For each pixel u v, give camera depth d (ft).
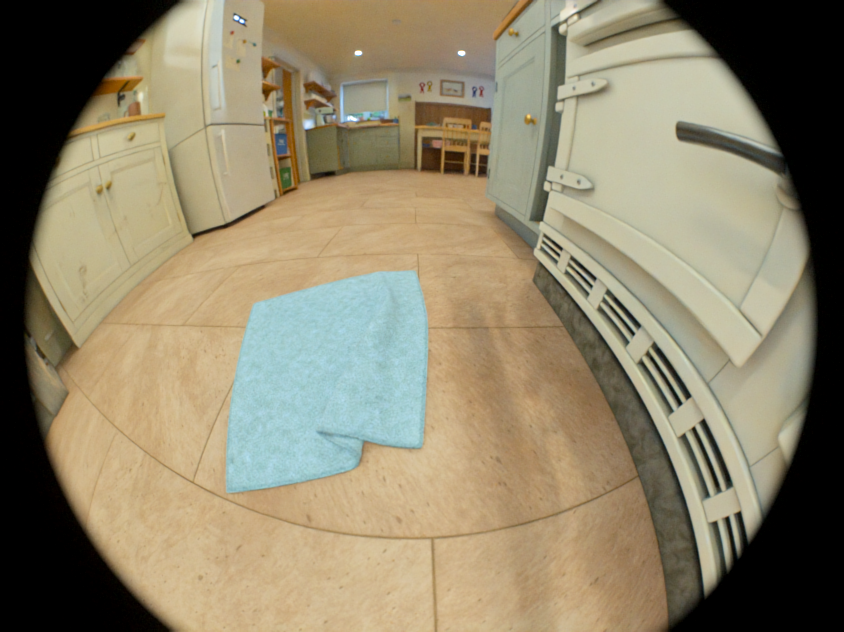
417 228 2.542
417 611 0.295
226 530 0.378
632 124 0.395
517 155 1.964
